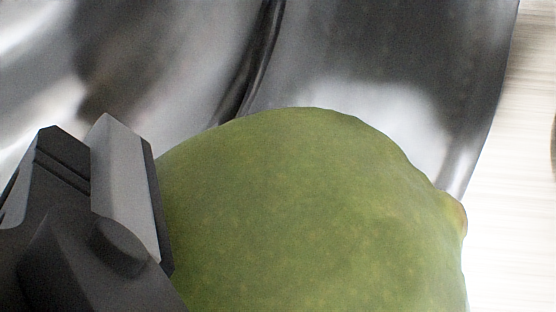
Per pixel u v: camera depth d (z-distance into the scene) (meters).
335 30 0.252
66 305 0.058
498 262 0.264
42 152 0.090
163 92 0.149
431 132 0.252
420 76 0.250
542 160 0.259
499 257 0.264
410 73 0.251
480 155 0.260
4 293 0.061
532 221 0.262
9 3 0.148
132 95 0.145
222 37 0.157
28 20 0.151
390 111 0.253
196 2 0.146
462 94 0.249
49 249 0.062
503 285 0.265
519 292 0.265
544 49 0.255
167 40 0.144
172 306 0.066
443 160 0.252
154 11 0.143
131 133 0.104
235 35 0.167
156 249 0.077
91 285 0.059
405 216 0.103
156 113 0.152
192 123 0.177
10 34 0.151
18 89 0.143
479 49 0.247
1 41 0.151
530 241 0.263
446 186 0.251
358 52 0.253
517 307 0.265
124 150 0.096
